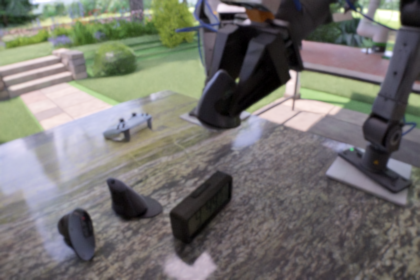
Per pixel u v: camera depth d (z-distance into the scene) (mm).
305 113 2954
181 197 517
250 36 300
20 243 388
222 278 346
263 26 267
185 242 398
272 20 266
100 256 378
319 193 509
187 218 376
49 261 360
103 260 372
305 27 287
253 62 263
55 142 753
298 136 749
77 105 3493
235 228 436
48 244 392
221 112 291
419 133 2394
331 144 697
